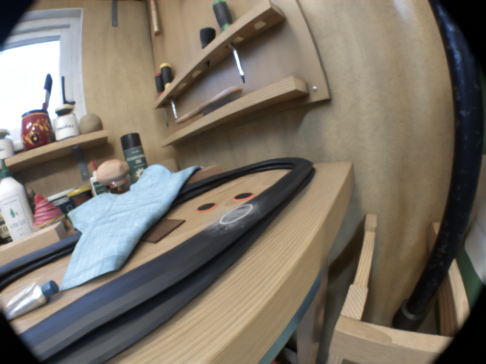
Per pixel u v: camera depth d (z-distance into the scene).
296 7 0.187
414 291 0.115
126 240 0.107
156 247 0.115
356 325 0.090
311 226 0.098
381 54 0.152
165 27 0.430
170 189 0.209
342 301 0.315
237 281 0.070
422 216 0.171
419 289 0.107
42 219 0.163
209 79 0.375
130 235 0.113
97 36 0.386
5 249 0.089
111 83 0.460
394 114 0.171
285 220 0.114
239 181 0.269
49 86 0.272
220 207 0.173
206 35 0.283
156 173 0.382
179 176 0.253
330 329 0.363
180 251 0.073
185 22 0.362
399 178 0.190
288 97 0.243
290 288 0.070
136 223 0.129
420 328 0.119
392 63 0.147
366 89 0.188
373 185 0.223
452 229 0.078
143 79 0.545
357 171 0.237
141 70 0.535
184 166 0.630
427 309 0.160
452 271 0.080
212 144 0.472
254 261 0.081
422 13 0.082
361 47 0.167
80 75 0.376
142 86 0.545
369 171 0.223
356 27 0.158
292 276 0.071
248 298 0.059
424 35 0.097
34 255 0.089
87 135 0.342
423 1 0.071
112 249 0.096
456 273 0.074
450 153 0.124
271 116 0.318
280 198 0.117
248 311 0.052
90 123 0.362
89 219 0.165
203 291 0.067
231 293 0.063
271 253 0.084
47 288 0.053
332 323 0.353
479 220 0.067
